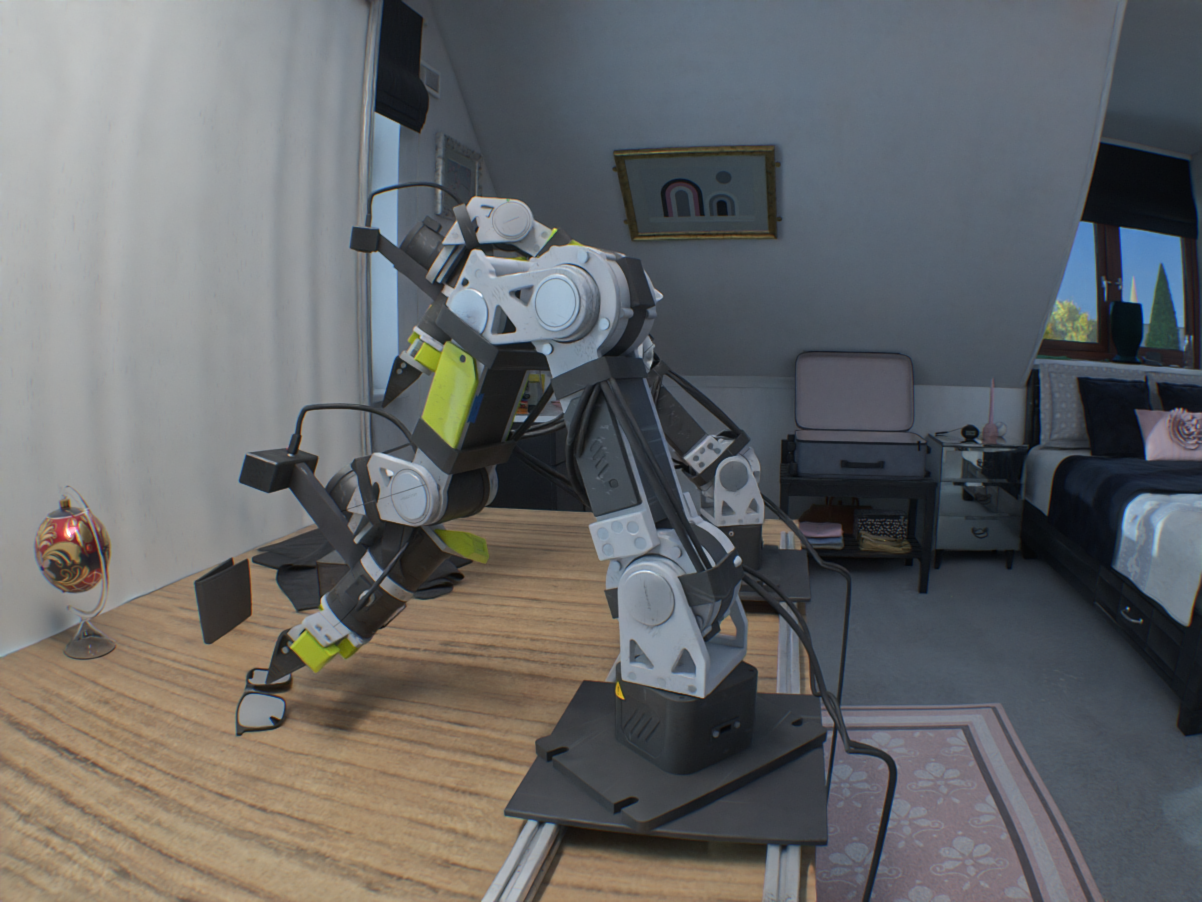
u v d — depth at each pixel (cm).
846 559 366.3
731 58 237.9
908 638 262.6
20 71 57.8
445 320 52.6
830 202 284.0
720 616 49.6
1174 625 177.7
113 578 81.4
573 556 111.4
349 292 139.9
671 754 47.1
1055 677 215.5
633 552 47.8
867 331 341.7
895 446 306.0
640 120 265.9
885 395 351.7
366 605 58.6
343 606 60.5
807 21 219.9
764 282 326.8
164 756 49.6
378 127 222.3
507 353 51.6
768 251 311.3
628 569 48.0
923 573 308.9
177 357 94.2
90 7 65.0
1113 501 230.0
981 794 157.0
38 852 33.8
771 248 309.6
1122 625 218.8
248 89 102.1
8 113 57.3
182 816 42.1
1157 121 292.7
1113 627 226.9
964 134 243.6
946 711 202.9
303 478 60.9
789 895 35.9
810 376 361.0
